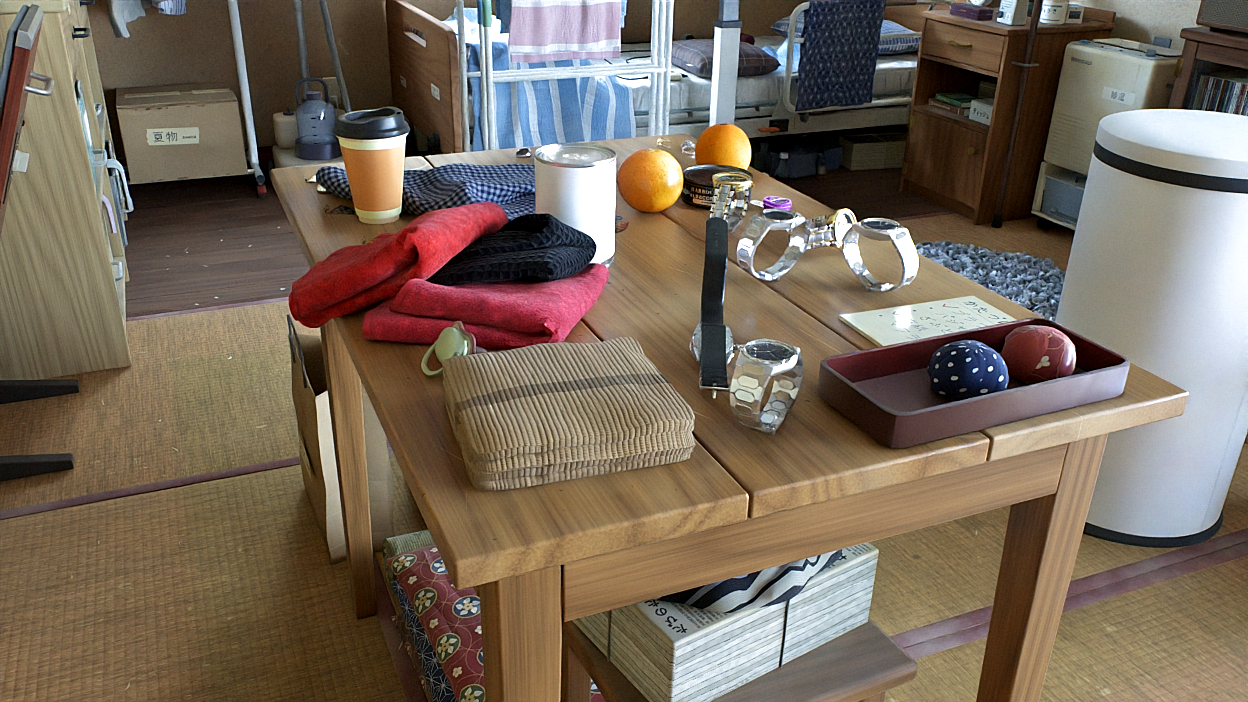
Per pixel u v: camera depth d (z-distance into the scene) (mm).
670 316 945
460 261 936
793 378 771
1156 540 1827
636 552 712
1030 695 986
